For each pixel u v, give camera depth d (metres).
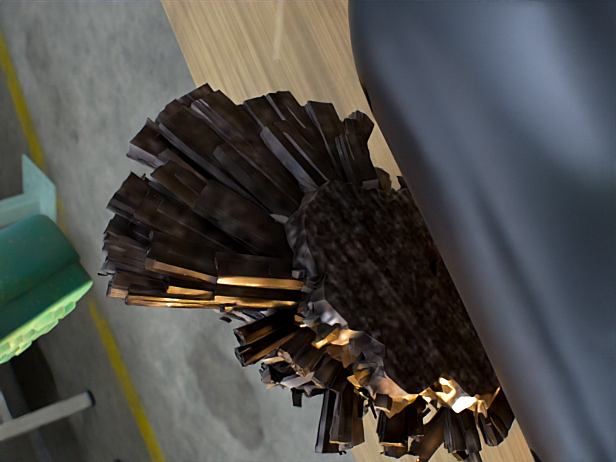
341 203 0.150
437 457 0.222
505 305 0.113
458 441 0.149
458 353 0.147
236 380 1.739
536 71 0.099
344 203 0.150
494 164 0.109
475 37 0.106
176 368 1.926
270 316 0.147
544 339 0.108
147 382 2.064
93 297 2.180
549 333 0.107
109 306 2.117
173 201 0.147
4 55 2.268
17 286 0.092
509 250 0.110
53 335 2.485
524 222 0.106
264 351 0.145
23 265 0.095
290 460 1.664
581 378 0.103
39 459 2.845
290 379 0.153
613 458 0.101
